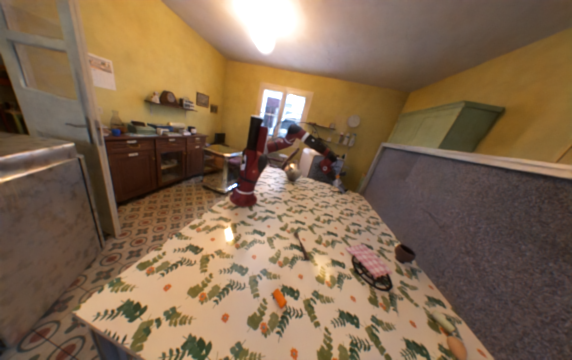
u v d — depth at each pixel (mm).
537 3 930
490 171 622
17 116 2196
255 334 399
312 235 842
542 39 1143
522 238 487
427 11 1145
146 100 1910
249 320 424
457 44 1382
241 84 3299
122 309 386
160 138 1833
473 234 615
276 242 729
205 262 553
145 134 1751
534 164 485
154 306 406
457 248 655
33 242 720
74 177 891
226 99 3479
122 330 352
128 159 1581
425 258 781
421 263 795
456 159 776
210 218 782
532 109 1086
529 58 1185
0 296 624
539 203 475
